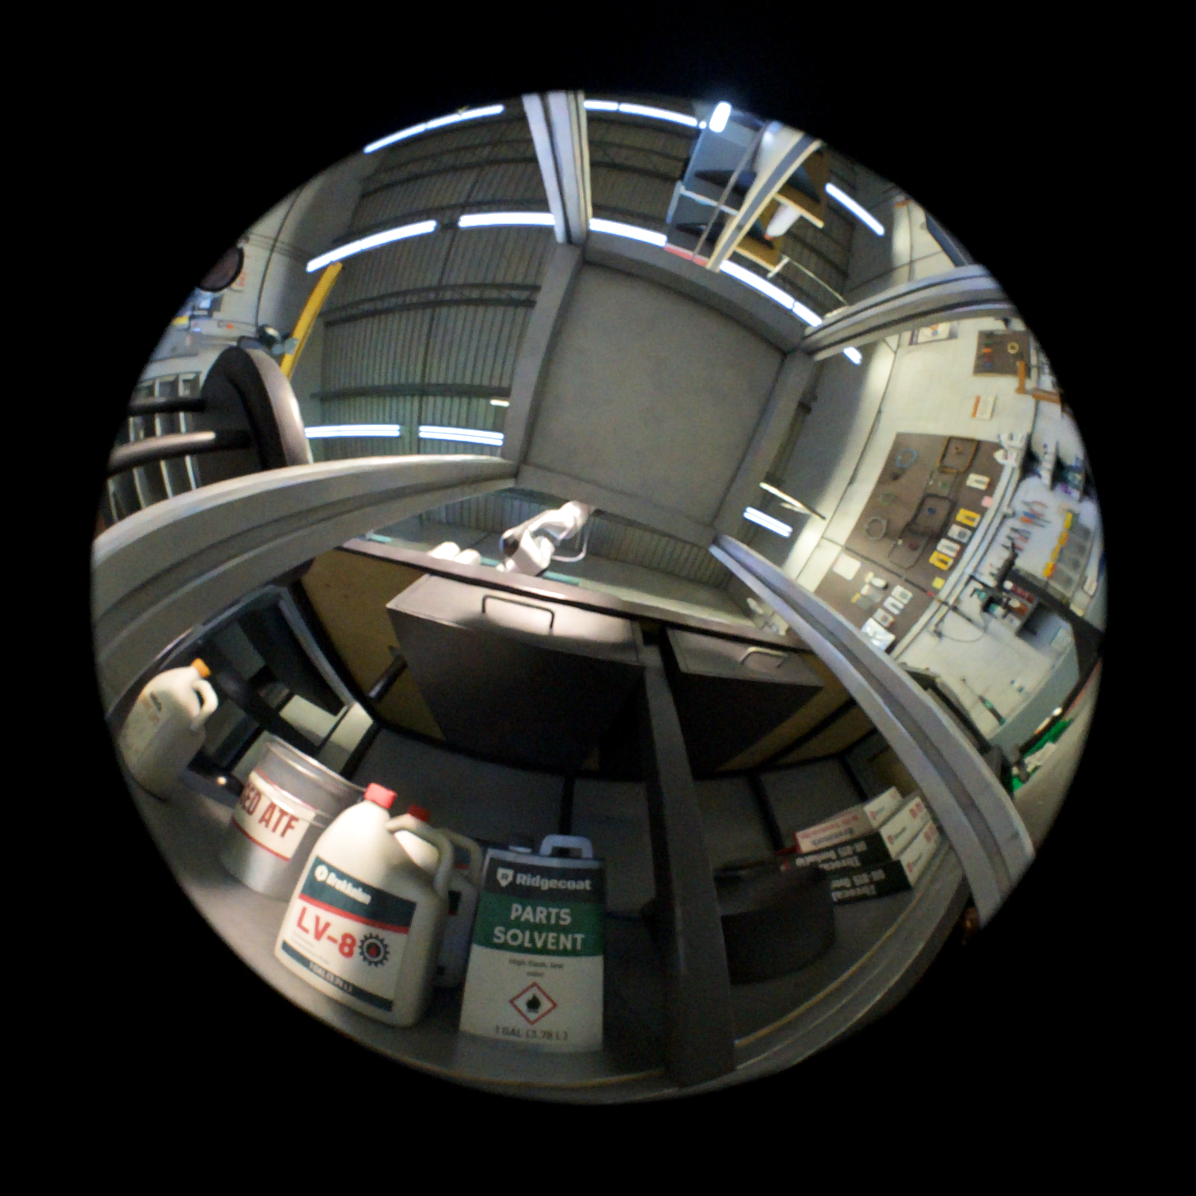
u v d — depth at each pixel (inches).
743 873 16.32
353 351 68.71
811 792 41.79
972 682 21.77
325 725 29.57
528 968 3.43
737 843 31.85
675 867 5.91
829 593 79.32
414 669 15.22
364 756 28.37
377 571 16.51
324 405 82.64
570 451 13.75
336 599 18.37
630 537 144.01
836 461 77.38
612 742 23.85
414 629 12.83
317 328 47.81
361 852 4.93
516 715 17.87
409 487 5.32
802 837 13.75
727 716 17.99
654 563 153.49
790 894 9.48
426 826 7.97
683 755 10.48
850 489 71.01
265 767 6.12
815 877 8.64
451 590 15.10
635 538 142.79
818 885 6.13
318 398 76.63
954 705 22.40
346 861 4.23
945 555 33.60
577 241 5.34
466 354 83.31
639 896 23.32
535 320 8.24
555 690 15.54
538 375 10.10
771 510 124.17
